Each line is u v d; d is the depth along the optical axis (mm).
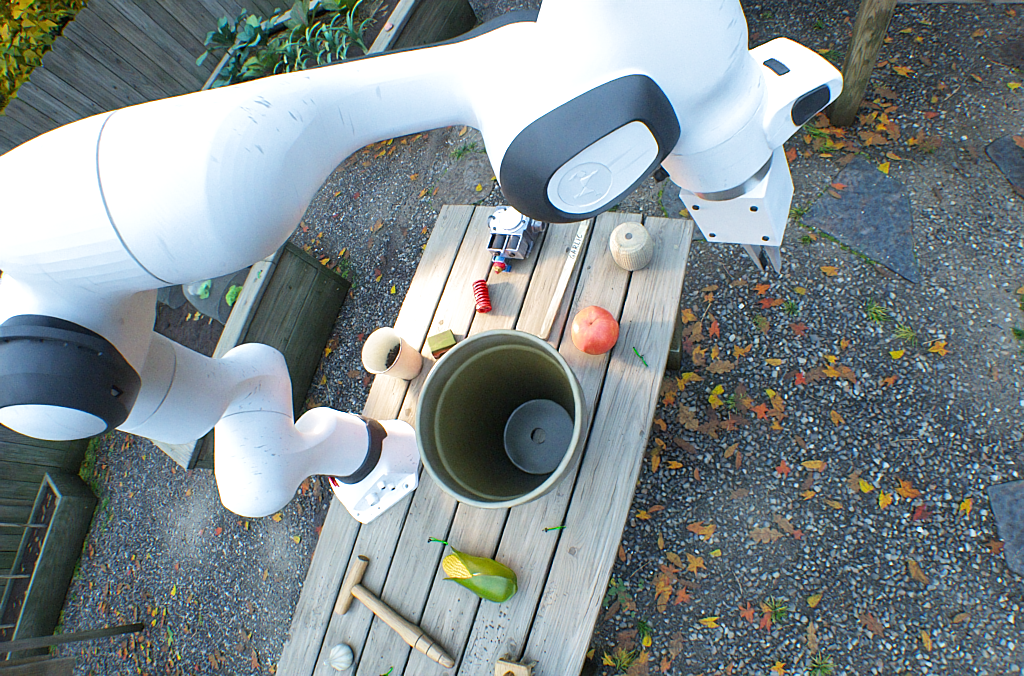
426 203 2279
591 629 623
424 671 694
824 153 1517
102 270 207
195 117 197
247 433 523
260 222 231
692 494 1347
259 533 1998
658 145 230
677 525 1332
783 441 1283
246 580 1937
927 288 1236
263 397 552
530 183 242
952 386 1123
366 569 805
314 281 2081
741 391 1381
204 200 201
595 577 648
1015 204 1185
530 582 683
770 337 1404
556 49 204
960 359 1137
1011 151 1229
